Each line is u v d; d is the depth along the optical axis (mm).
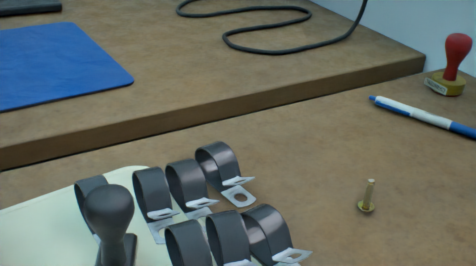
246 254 349
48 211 400
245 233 350
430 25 724
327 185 452
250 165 471
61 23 747
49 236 376
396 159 494
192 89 597
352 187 451
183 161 412
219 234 346
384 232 403
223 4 880
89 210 303
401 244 392
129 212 309
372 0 808
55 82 585
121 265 333
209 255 339
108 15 800
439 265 375
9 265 350
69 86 578
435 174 475
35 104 542
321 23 823
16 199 413
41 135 495
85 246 370
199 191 402
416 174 474
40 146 496
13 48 660
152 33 744
